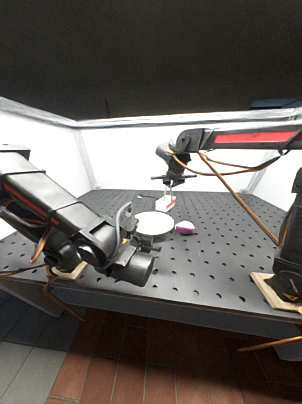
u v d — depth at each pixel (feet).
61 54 4.214
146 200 2.893
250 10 3.135
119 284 1.089
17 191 0.547
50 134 2.302
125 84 5.072
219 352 2.136
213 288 1.044
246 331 1.923
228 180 3.168
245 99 5.104
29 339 2.325
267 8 3.103
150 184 3.542
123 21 3.396
